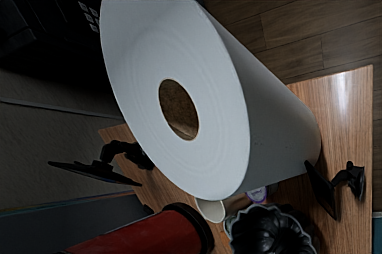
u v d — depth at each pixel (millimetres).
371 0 818
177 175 138
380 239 892
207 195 141
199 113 113
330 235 408
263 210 383
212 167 129
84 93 797
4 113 616
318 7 862
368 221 373
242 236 374
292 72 1001
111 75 113
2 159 611
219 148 121
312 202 378
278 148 158
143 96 115
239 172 127
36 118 677
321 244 424
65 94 745
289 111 175
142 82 111
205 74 102
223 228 462
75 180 766
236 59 103
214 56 97
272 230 422
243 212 308
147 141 130
